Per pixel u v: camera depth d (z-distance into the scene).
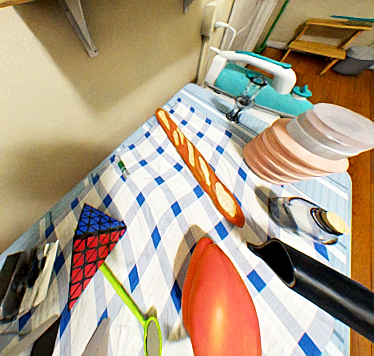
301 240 0.174
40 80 0.200
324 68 1.303
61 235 0.213
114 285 0.166
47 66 0.197
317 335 0.131
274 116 0.324
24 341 0.089
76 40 0.207
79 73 0.237
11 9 0.147
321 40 1.449
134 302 0.160
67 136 0.287
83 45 0.218
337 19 1.297
